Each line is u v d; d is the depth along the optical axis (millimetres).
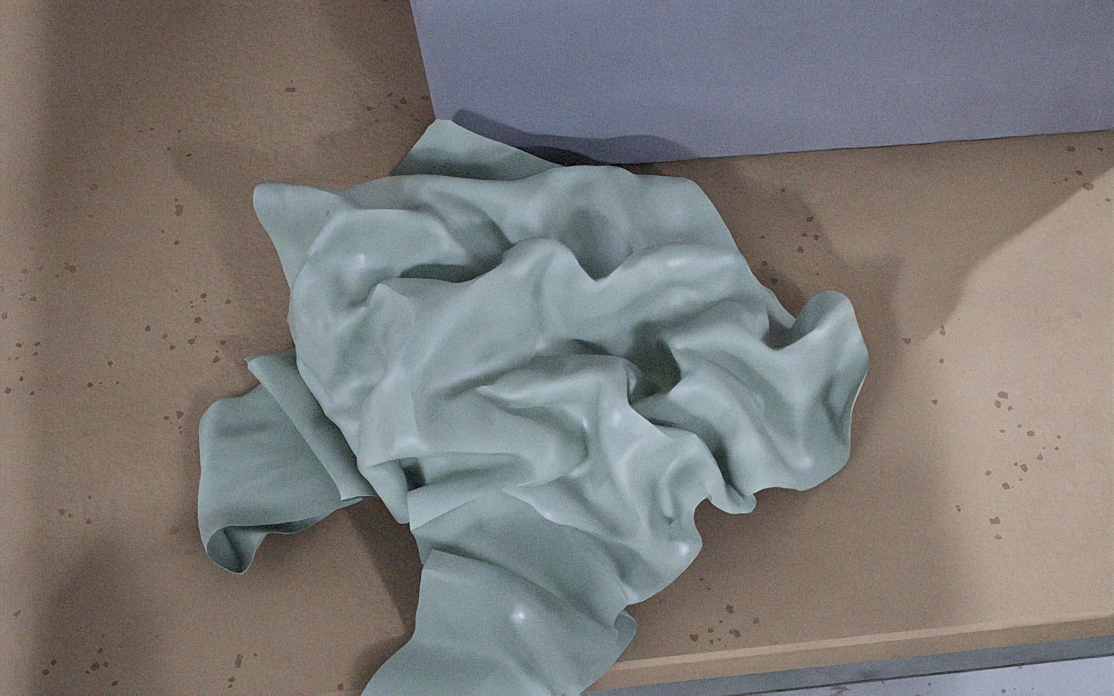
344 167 827
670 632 736
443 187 746
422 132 834
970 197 816
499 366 731
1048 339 787
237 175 826
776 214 814
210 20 861
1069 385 778
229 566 737
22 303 801
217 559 736
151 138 835
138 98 844
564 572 728
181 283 804
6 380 785
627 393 731
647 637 735
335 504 755
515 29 752
